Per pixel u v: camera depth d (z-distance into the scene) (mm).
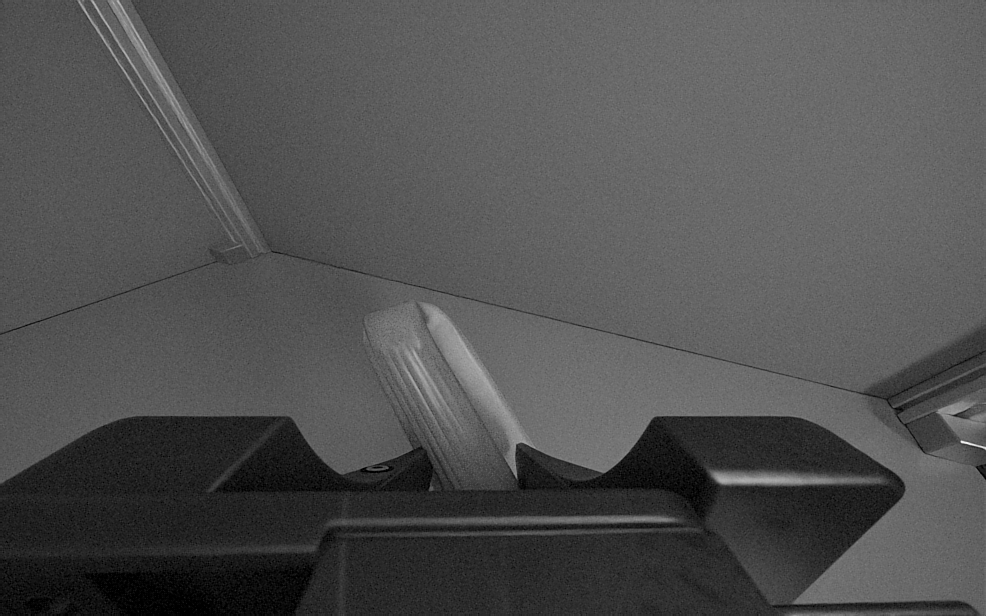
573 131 299
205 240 566
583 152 308
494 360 399
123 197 457
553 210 360
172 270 541
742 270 329
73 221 425
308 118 395
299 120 402
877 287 295
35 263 411
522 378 376
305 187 480
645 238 343
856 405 359
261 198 537
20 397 329
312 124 399
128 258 487
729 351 402
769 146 255
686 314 388
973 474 295
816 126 238
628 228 342
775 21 211
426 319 165
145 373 362
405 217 448
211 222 563
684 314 389
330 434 307
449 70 302
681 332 409
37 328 420
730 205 293
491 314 482
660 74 250
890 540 248
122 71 405
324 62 340
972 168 224
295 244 592
